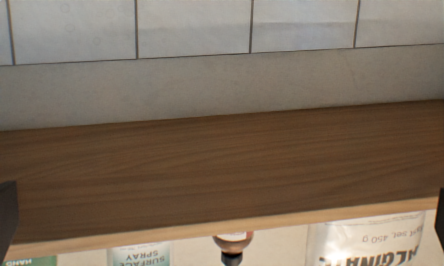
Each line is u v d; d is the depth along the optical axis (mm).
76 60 725
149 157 712
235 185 669
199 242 886
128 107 780
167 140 748
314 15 776
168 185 663
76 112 766
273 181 679
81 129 763
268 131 780
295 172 698
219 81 796
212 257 902
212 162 709
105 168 687
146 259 706
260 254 921
